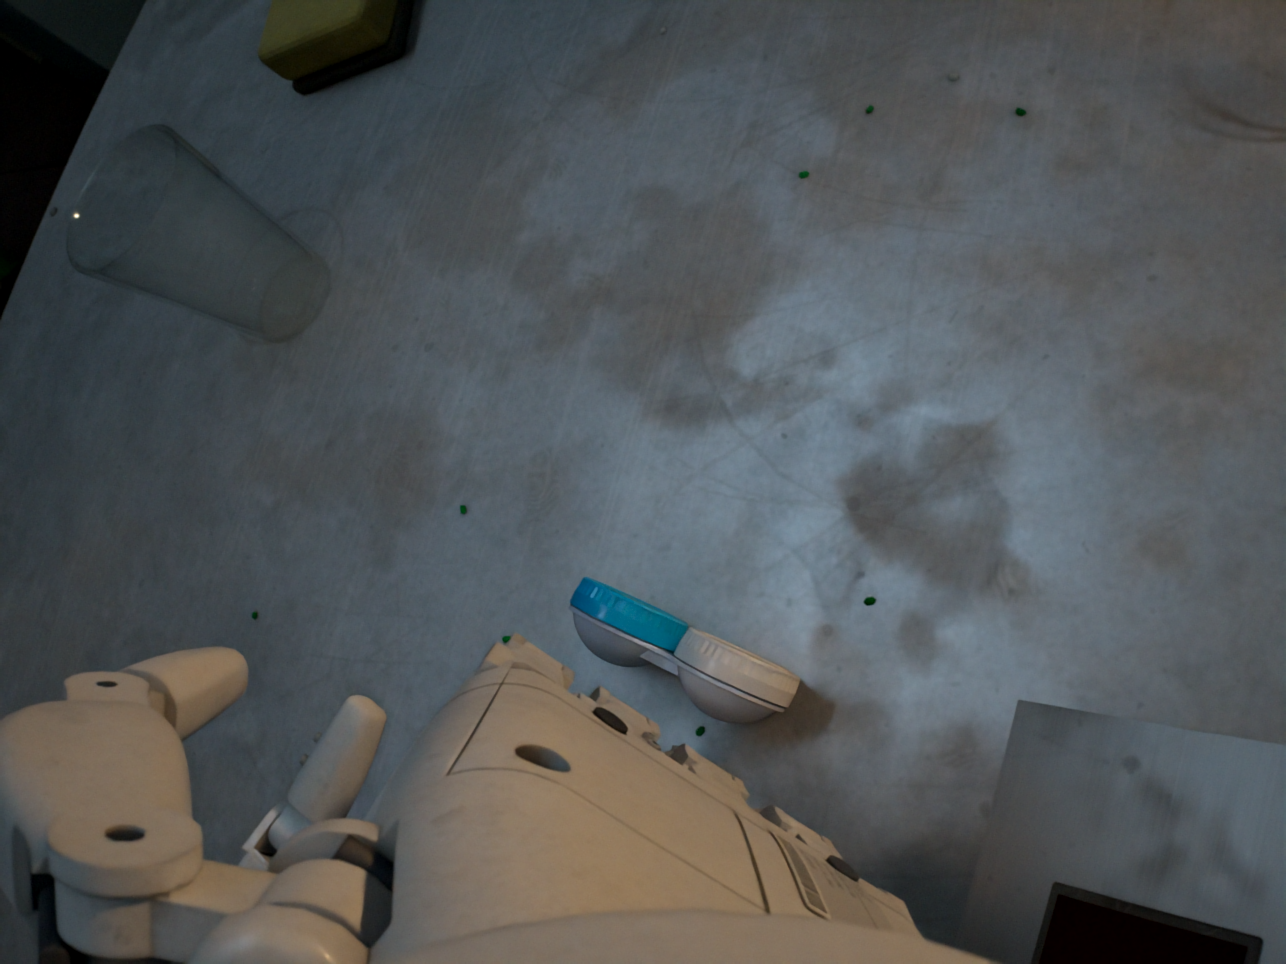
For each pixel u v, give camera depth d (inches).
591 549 12.36
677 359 12.59
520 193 14.55
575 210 13.99
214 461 15.88
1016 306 10.89
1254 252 9.89
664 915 2.14
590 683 11.87
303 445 15.05
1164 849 6.89
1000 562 10.23
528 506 12.94
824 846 7.57
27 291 20.39
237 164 18.00
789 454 11.59
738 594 11.38
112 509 16.79
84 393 18.18
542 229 14.16
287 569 14.49
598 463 12.66
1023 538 10.19
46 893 3.90
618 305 13.21
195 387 16.63
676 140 13.58
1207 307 9.97
